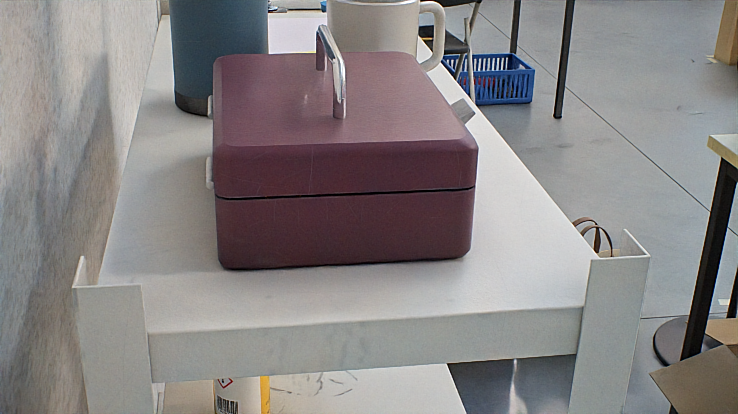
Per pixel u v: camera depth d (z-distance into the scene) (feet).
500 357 1.626
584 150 12.385
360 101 1.849
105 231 3.336
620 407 1.709
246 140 1.631
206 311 1.561
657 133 13.084
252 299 1.602
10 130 1.950
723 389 6.021
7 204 1.897
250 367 1.554
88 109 3.054
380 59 2.141
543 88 14.958
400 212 1.684
